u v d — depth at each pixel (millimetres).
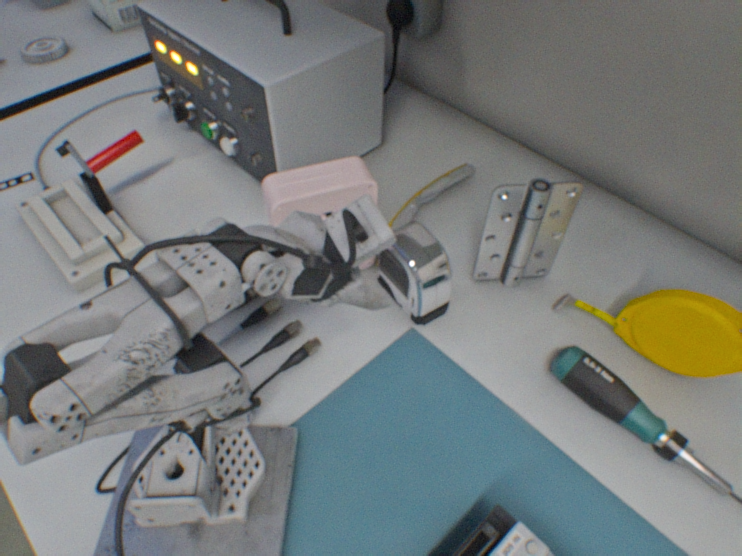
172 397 330
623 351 546
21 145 779
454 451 475
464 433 486
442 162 750
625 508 442
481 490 453
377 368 531
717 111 561
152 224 668
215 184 719
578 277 611
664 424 468
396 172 735
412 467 466
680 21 541
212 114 704
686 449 457
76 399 266
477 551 380
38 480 459
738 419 496
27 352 283
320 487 455
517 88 736
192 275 313
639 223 670
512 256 567
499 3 686
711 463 469
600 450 477
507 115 774
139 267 621
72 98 862
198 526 422
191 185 717
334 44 621
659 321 495
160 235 655
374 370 530
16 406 280
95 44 985
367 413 499
